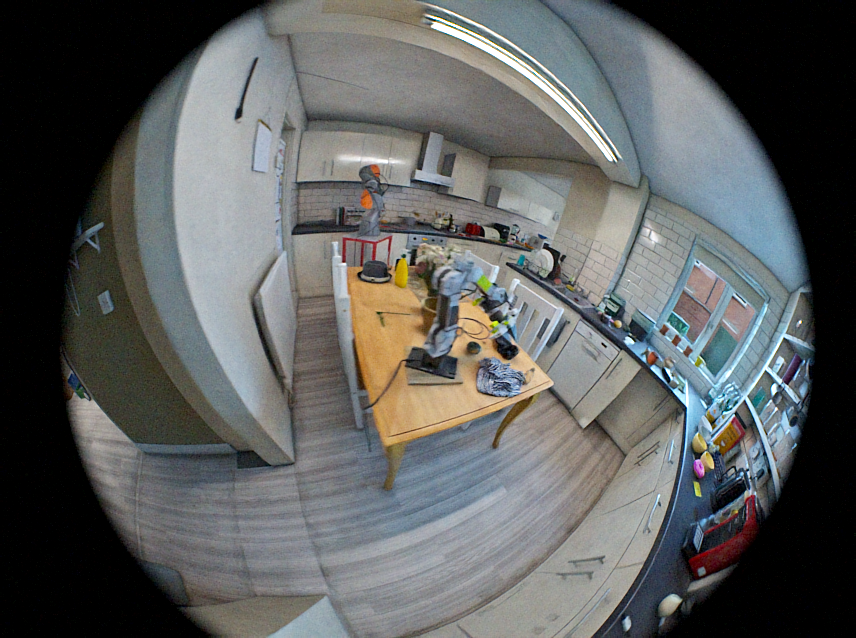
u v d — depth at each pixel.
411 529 0.855
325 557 0.594
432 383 0.807
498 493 1.103
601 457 1.354
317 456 1.073
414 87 0.918
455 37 0.238
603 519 0.635
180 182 0.148
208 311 0.403
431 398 0.762
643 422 1.196
